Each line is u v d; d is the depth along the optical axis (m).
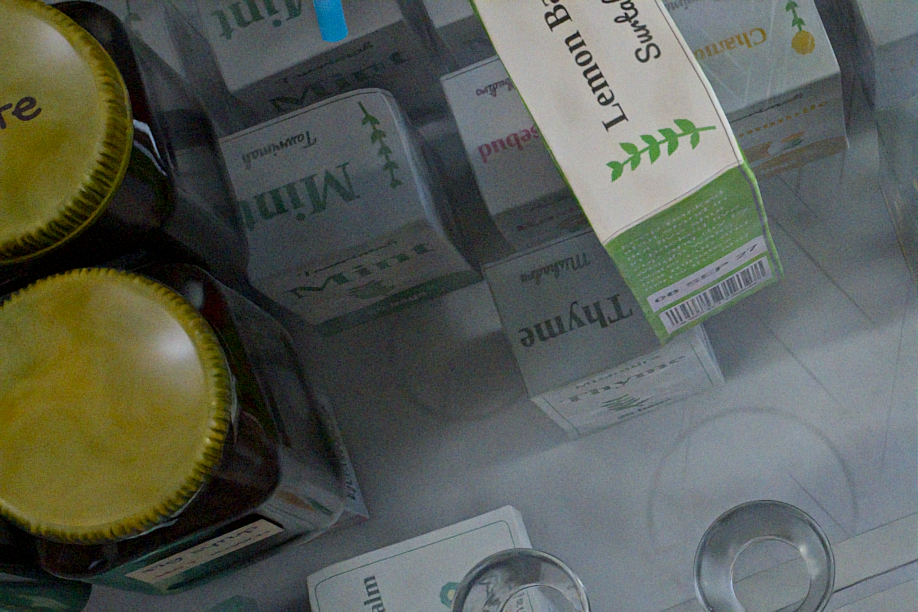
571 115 0.790
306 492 0.903
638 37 0.793
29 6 0.846
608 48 0.793
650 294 0.885
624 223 0.783
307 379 0.965
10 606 0.889
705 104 0.789
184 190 0.901
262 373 0.890
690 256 0.860
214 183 0.957
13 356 0.829
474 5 0.802
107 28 0.882
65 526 0.819
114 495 0.821
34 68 0.843
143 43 0.915
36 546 0.854
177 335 0.829
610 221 0.784
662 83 0.790
